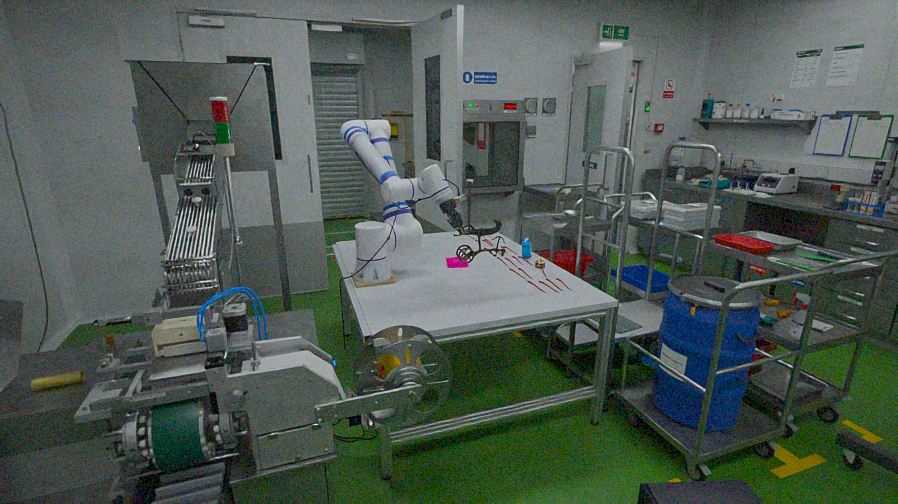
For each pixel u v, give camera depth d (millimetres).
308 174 3796
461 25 3025
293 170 3747
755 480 1998
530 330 3373
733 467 2071
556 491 1941
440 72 3329
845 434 2066
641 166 4959
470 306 2076
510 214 4564
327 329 3392
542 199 4644
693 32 4712
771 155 4255
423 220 4034
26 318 2914
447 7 3808
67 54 3055
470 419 2058
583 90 4231
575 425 2350
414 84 3831
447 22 3136
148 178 3409
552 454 2151
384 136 2490
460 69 3103
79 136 3200
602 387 2282
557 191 3827
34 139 3116
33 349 2954
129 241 3483
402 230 2374
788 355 1931
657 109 4824
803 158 3995
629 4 4374
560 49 4259
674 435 2029
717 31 4643
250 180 3657
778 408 2207
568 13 4188
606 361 2240
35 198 3159
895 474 2030
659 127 4846
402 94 6791
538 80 4269
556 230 2767
